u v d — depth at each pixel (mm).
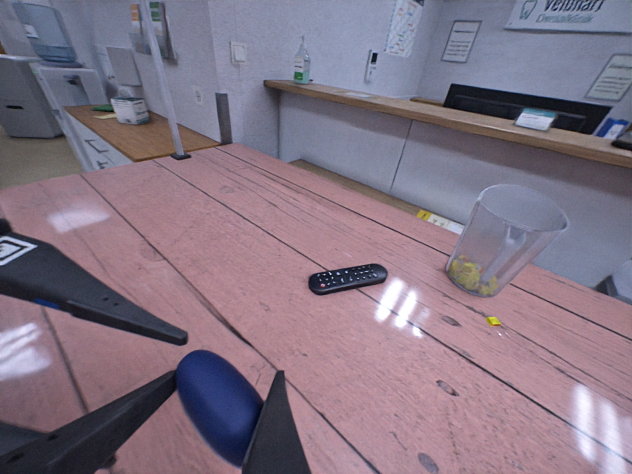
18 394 313
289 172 992
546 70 2165
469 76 2518
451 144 915
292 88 1146
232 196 785
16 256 136
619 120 1982
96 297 136
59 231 570
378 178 1170
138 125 1367
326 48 1486
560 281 604
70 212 633
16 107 2882
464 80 2557
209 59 1053
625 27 1811
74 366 346
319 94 1066
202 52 1064
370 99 996
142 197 726
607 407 373
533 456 314
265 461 66
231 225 657
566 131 813
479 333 458
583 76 2047
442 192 1007
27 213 612
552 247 847
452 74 2600
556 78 2147
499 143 823
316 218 728
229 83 1119
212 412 103
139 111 1368
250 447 73
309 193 857
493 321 473
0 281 128
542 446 324
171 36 1158
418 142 987
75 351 362
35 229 567
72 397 316
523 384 388
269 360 379
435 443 315
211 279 499
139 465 272
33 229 566
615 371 422
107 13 1491
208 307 445
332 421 323
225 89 1117
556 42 2065
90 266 495
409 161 1042
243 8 1026
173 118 913
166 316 422
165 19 1125
